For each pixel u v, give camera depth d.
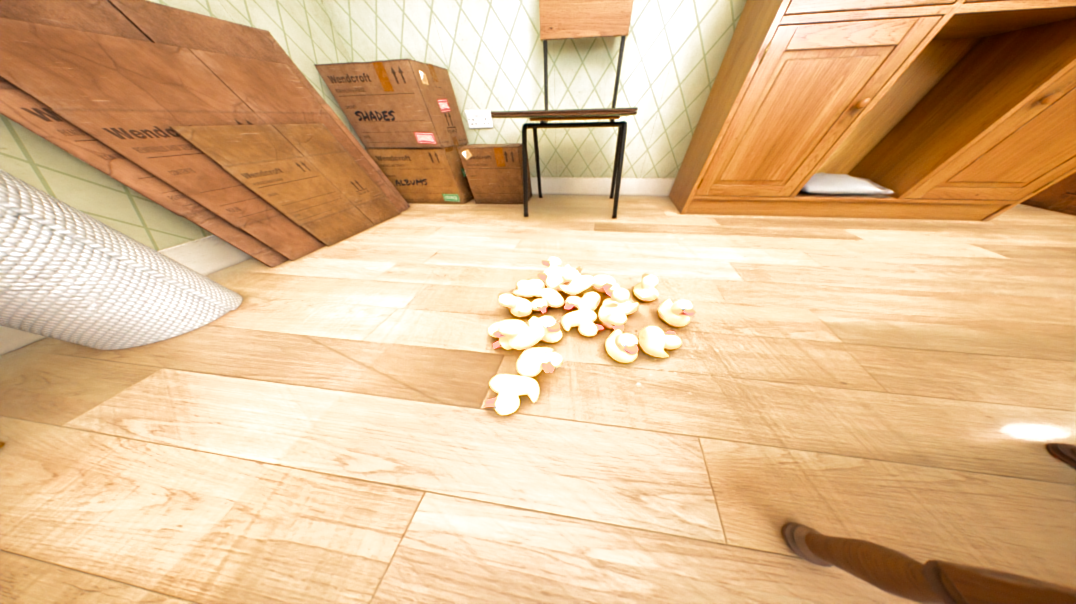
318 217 0.935
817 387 0.433
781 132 0.888
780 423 0.383
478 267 0.809
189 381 0.467
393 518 0.300
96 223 0.470
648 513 0.299
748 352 0.499
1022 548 0.270
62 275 0.430
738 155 0.967
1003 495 0.307
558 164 1.418
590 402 0.418
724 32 0.929
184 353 0.525
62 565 0.273
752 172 1.012
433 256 0.882
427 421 0.396
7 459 0.362
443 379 0.460
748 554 0.270
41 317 0.441
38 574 0.268
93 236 0.453
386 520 0.299
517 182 1.291
